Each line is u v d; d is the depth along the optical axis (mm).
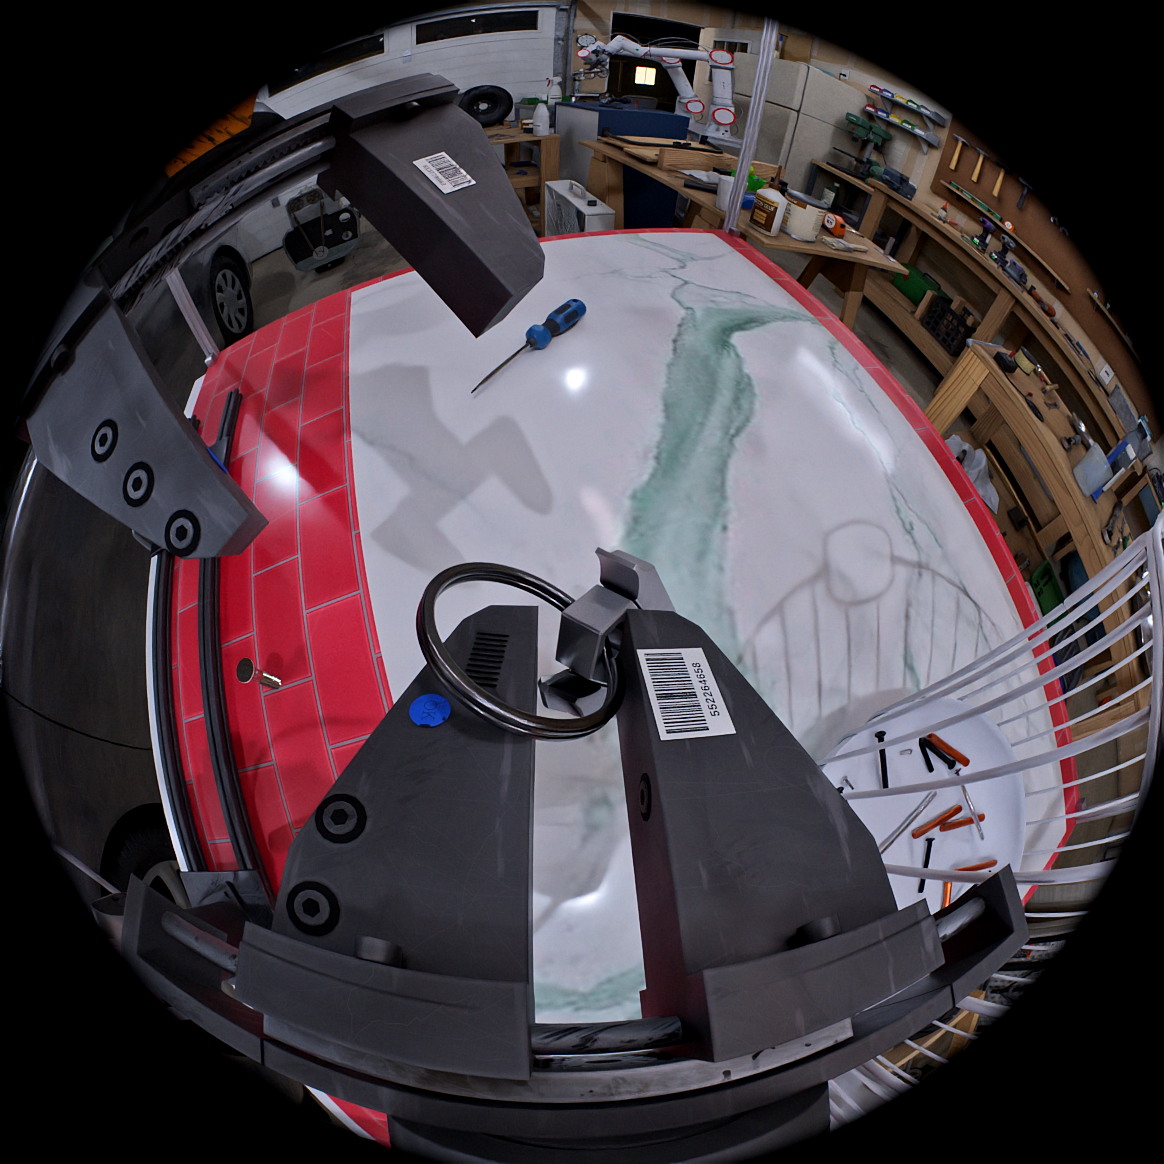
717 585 381
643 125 1204
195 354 1112
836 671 354
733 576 385
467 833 52
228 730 302
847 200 1854
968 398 594
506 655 81
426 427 438
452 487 409
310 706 324
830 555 398
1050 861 243
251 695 321
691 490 418
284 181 57
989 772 94
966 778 106
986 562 410
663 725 70
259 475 414
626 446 435
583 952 260
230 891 220
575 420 446
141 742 622
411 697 71
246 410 458
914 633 370
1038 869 243
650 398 464
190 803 270
